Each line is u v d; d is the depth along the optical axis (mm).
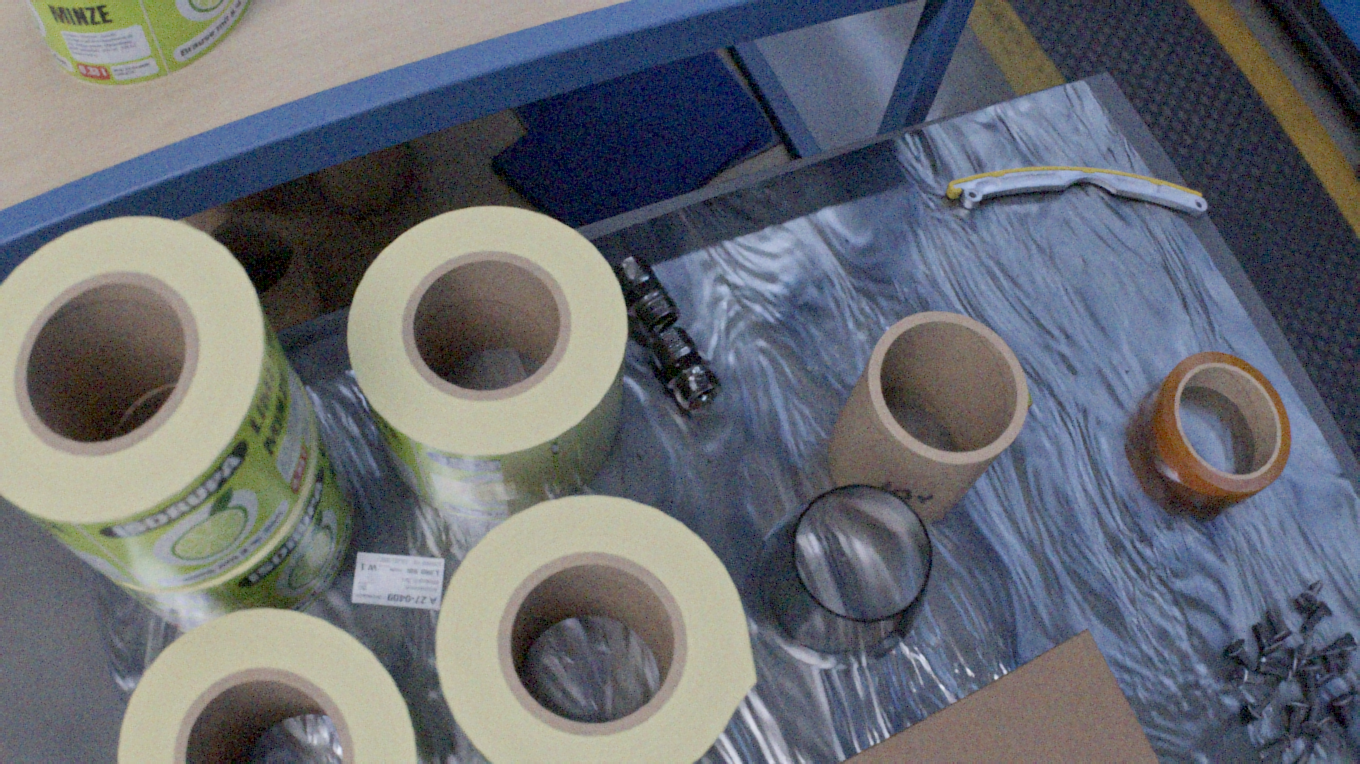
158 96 623
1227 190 1880
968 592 660
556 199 1053
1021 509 684
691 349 680
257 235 935
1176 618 664
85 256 469
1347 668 652
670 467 676
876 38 1940
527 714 511
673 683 522
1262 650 659
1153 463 704
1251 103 1975
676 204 751
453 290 618
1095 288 754
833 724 623
